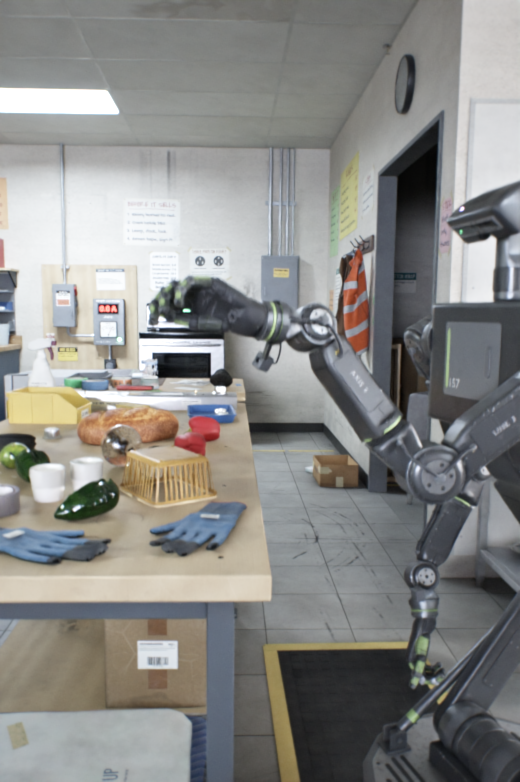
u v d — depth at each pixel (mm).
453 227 1289
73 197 6631
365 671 2293
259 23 3792
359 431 1035
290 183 6672
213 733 994
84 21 3785
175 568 937
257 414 6955
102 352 6811
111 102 5261
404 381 5134
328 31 3892
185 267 6747
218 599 916
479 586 3022
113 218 6667
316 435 6802
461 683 1489
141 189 6639
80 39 4037
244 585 914
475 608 2802
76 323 6720
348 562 3312
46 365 2370
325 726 1983
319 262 6777
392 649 2444
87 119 5700
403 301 6850
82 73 4608
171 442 1856
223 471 1519
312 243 6752
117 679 1720
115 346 6807
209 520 1110
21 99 5206
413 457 1005
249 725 1991
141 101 5205
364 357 4867
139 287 6759
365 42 4044
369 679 2243
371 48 4134
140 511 1206
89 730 1587
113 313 6665
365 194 4855
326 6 3578
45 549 981
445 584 3051
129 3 3561
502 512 3095
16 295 6735
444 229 3045
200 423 1824
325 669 2304
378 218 4406
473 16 2822
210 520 1110
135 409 1870
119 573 918
